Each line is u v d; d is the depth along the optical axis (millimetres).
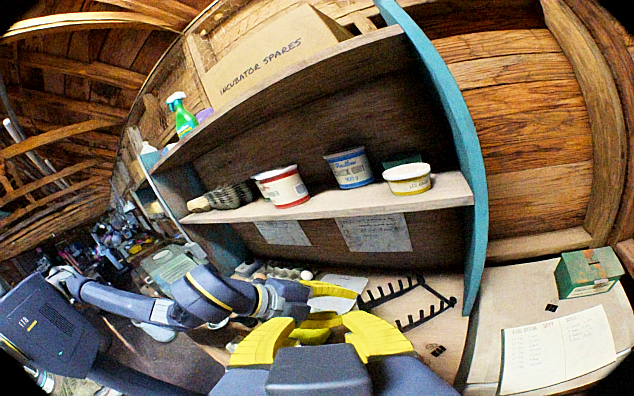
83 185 2047
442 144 388
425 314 393
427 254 547
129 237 2806
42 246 5240
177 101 534
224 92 330
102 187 3029
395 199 297
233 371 51
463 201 231
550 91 235
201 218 622
